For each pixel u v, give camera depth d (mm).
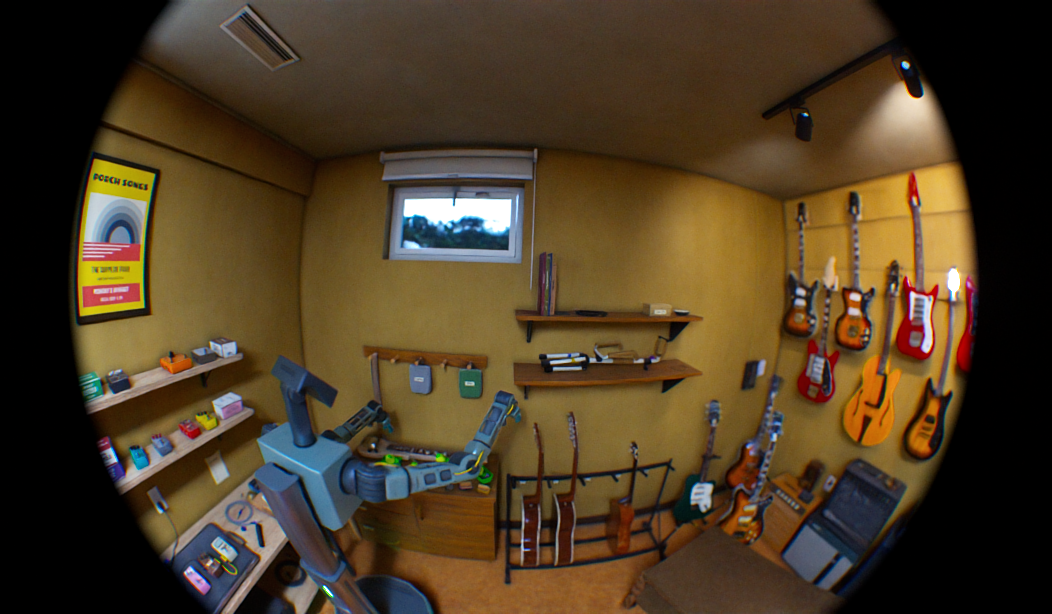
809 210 1302
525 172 1484
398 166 1450
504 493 1577
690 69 649
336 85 752
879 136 366
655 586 699
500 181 1498
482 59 744
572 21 550
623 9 469
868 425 547
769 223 1589
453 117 1146
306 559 386
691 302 1576
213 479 493
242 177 852
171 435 339
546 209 1515
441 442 1543
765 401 1654
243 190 880
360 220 1469
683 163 1441
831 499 573
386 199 1472
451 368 1527
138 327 289
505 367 1540
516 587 1031
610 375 1344
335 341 1490
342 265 1475
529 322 1503
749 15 321
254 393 970
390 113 1049
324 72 653
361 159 1452
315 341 1483
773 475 1316
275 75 556
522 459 1570
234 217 850
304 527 399
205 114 469
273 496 372
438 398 1531
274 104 724
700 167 1442
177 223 493
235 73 426
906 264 474
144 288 328
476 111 1101
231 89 491
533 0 478
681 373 1315
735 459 1666
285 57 489
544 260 1313
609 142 1340
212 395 666
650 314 1407
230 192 791
